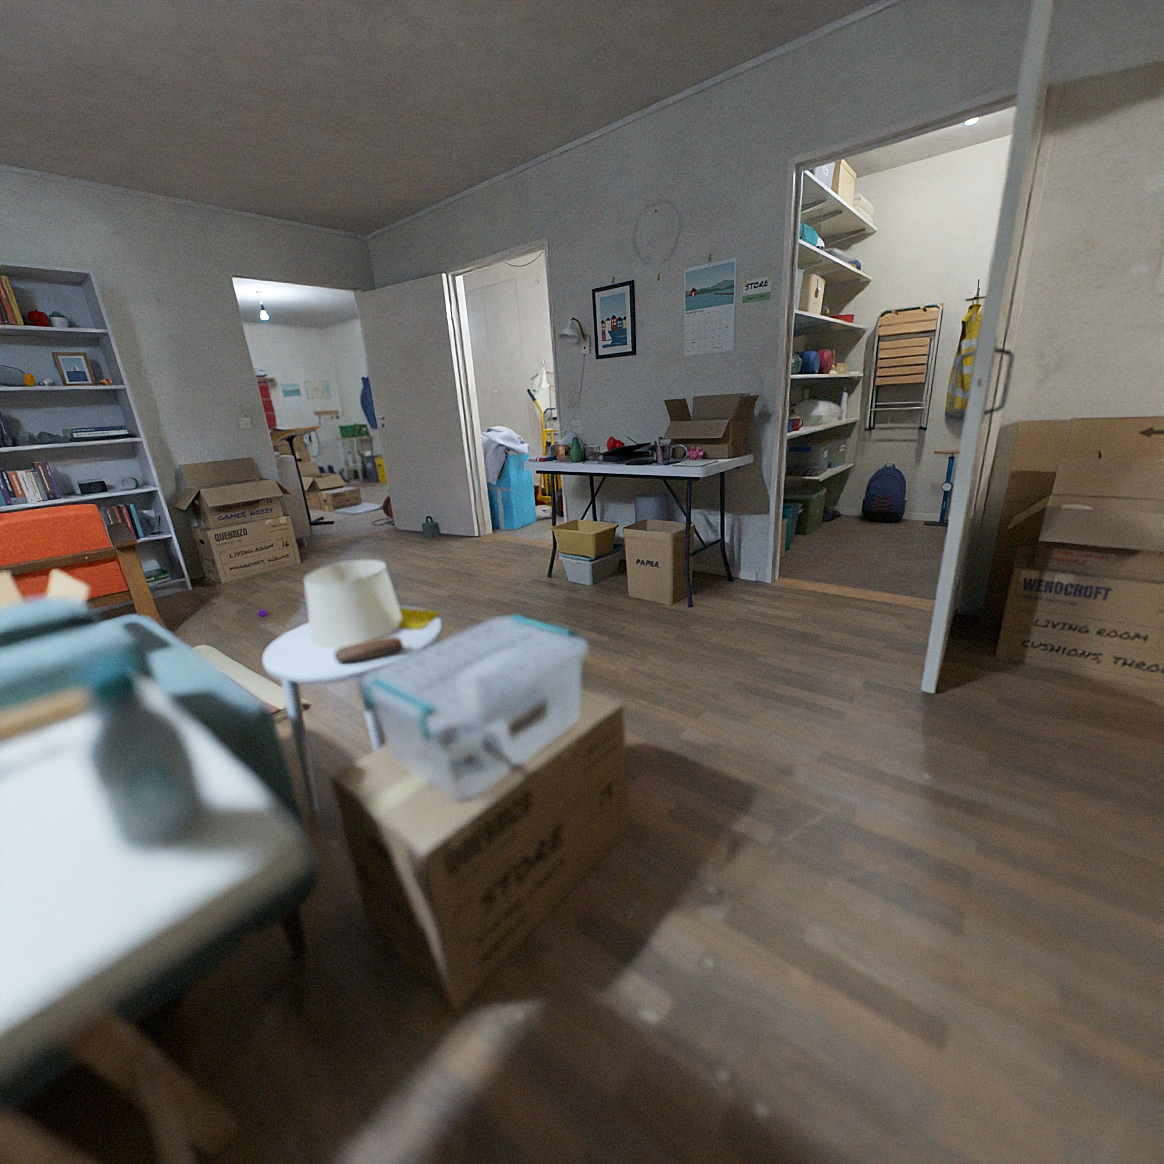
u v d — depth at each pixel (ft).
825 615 8.603
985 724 5.667
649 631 8.428
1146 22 5.714
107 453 11.316
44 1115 2.910
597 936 3.690
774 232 8.498
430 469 15.315
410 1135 2.736
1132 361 6.470
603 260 10.514
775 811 4.681
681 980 3.379
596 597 10.023
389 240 14.304
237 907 1.312
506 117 9.178
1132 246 6.215
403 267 14.257
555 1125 2.739
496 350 19.264
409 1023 3.237
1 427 9.581
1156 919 3.566
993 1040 2.973
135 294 11.342
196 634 9.473
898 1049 2.960
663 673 7.127
